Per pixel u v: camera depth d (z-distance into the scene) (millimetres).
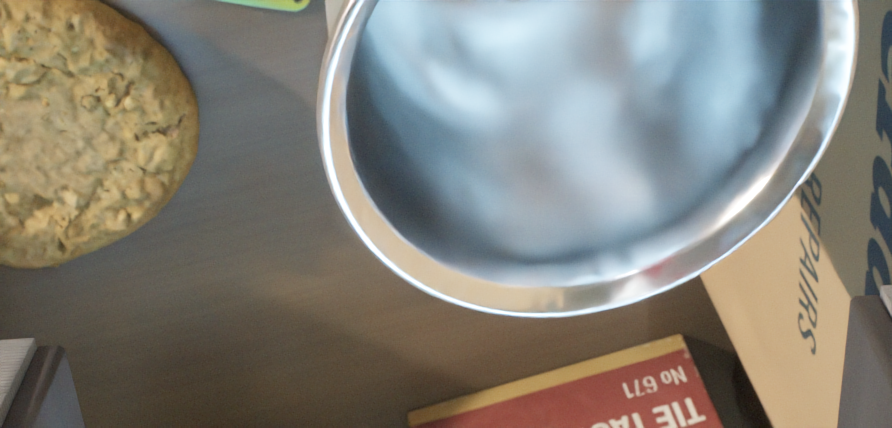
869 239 267
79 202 393
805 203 301
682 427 454
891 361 85
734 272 381
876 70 242
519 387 482
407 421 491
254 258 430
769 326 357
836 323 301
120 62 366
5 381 90
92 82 368
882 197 255
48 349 95
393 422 490
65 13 356
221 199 413
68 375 96
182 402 467
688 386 465
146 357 451
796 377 344
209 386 464
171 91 376
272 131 400
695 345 488
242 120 396
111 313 436
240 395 469
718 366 497
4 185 385
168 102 376
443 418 481
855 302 91
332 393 475
